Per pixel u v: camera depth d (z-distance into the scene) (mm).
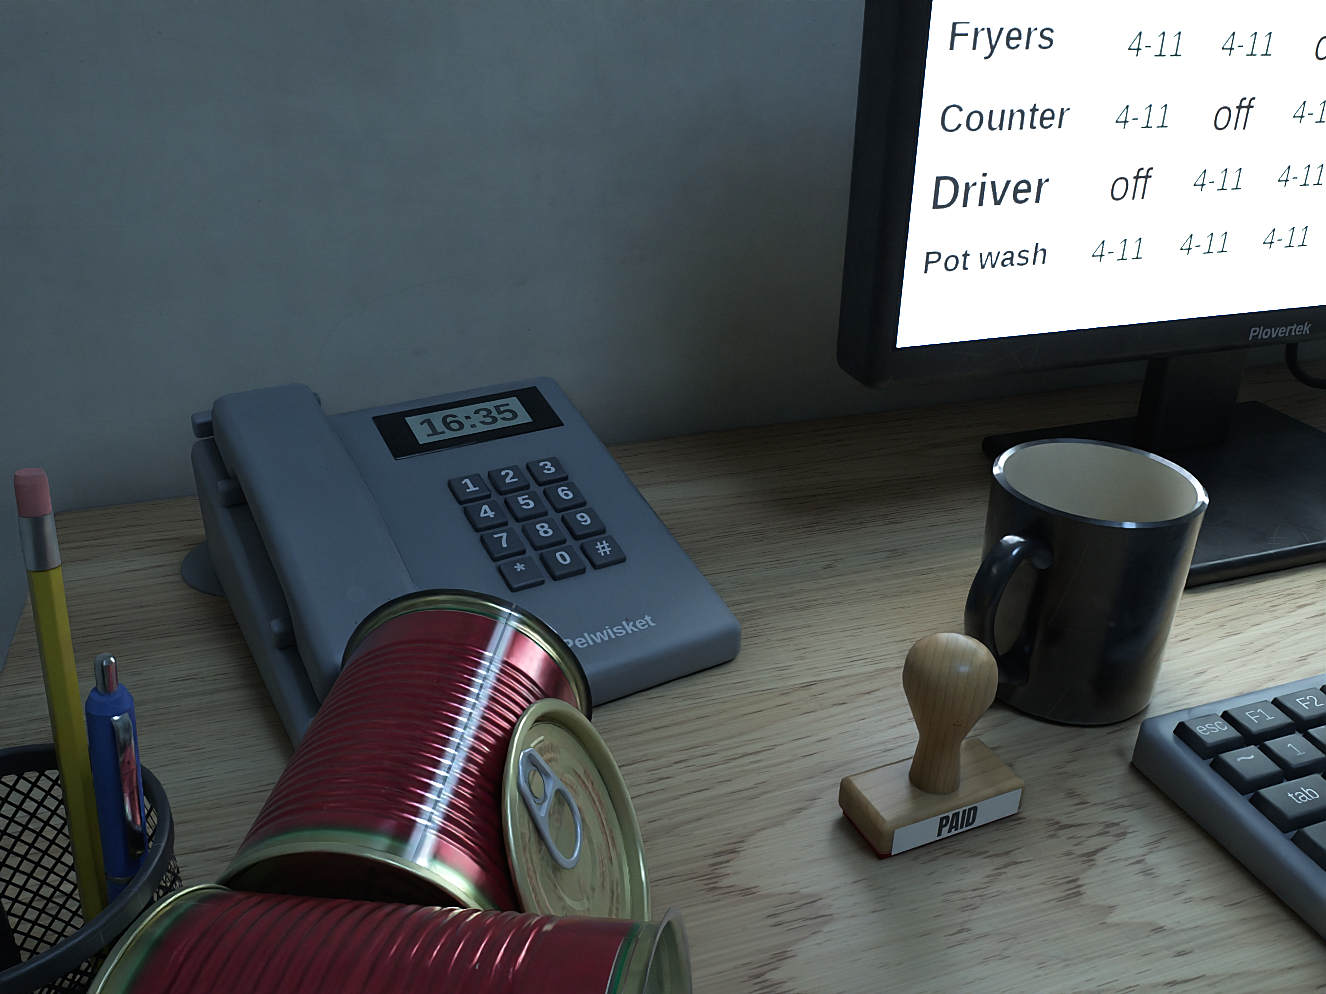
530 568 486
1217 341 590
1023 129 498
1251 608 536
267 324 612
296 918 246
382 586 425
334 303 618
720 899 369
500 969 226
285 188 585
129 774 246
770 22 627
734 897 370
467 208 619
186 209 574
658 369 698
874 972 343
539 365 672
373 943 235
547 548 503
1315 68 534
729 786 420
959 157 494
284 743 439
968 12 466
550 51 597
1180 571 426
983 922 361
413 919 244
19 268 561
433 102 590
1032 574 432
